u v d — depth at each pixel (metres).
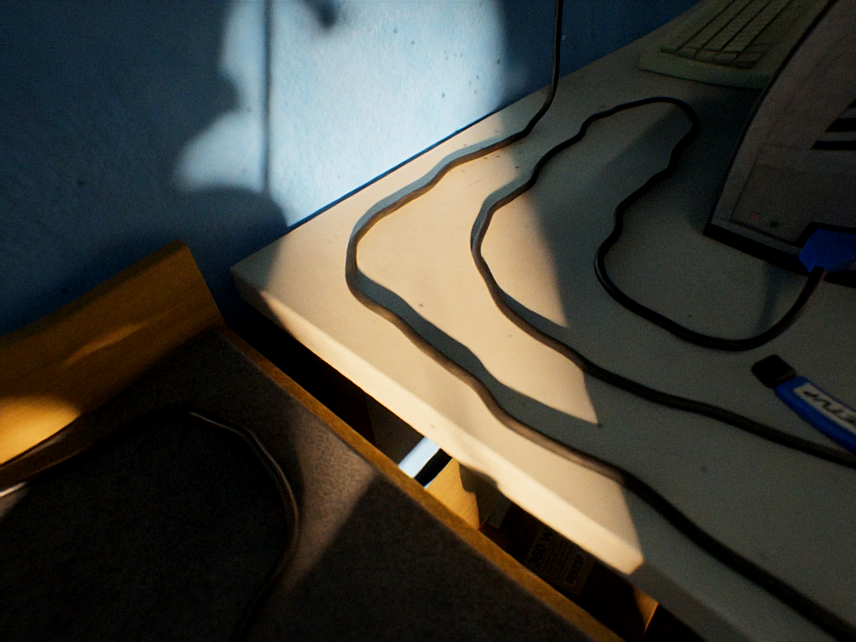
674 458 0.202
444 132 0.446
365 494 0.219
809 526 0.178
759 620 0.158
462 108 0.450
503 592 0.186
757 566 0.163
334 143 0.352
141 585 0.192
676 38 0.569
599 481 0.197
